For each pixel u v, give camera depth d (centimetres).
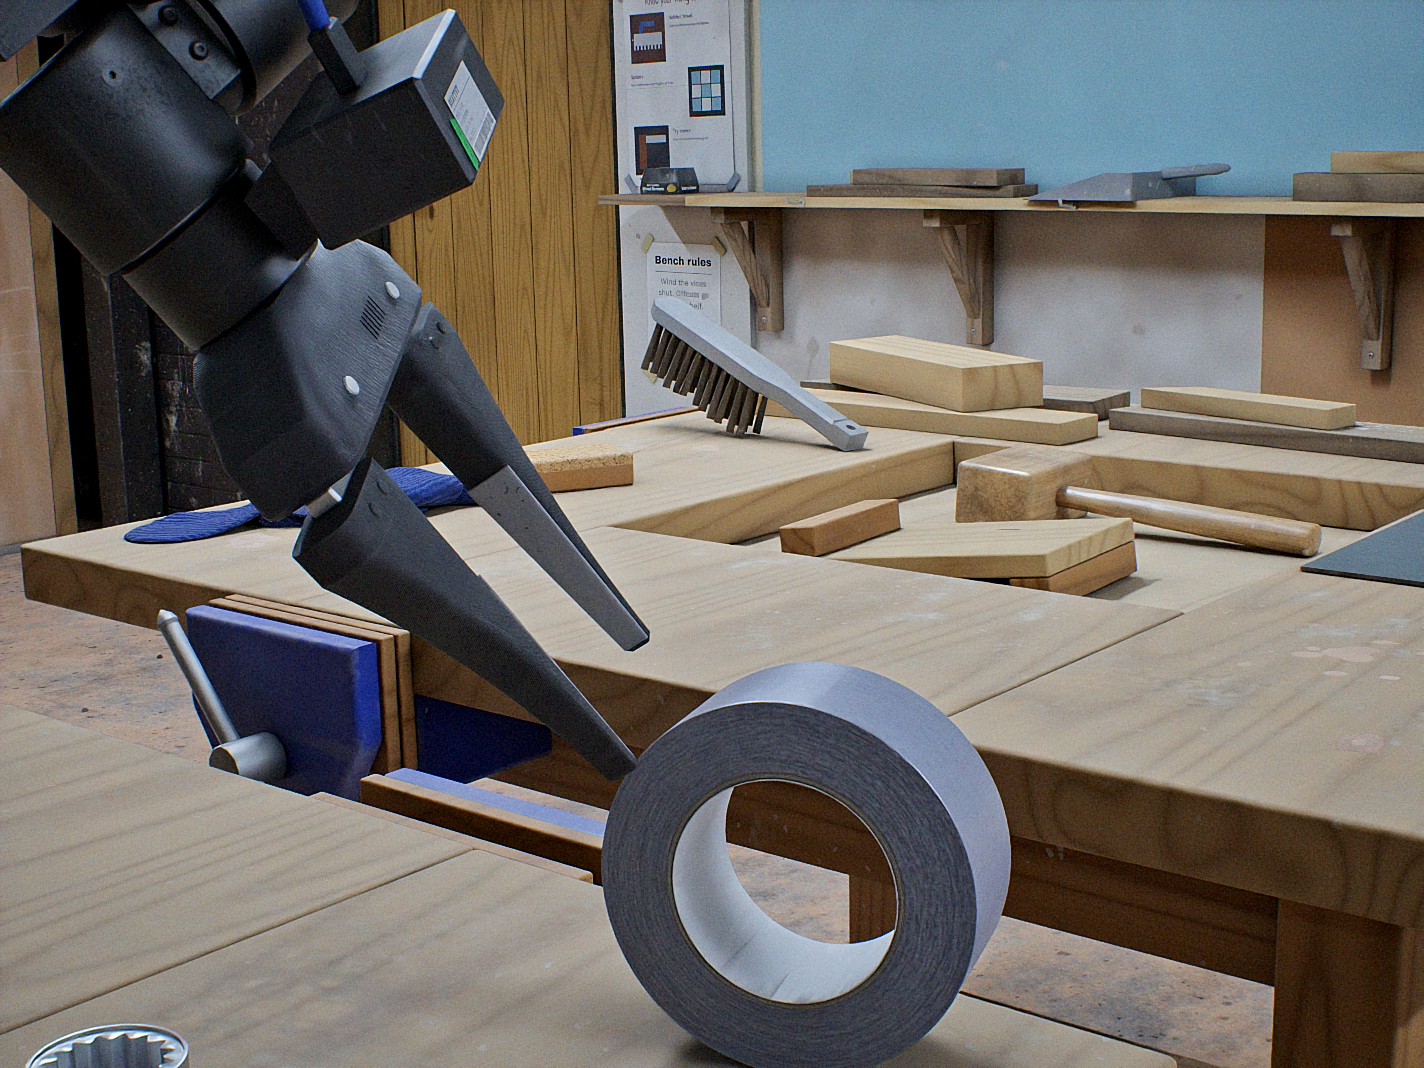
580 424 486.0
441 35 53.9
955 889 62.8
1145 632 121.4
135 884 84.4
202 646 134.1
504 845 92.3
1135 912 112.9
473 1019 71.0
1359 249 328.6
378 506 53.9
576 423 486.5
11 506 563.4
